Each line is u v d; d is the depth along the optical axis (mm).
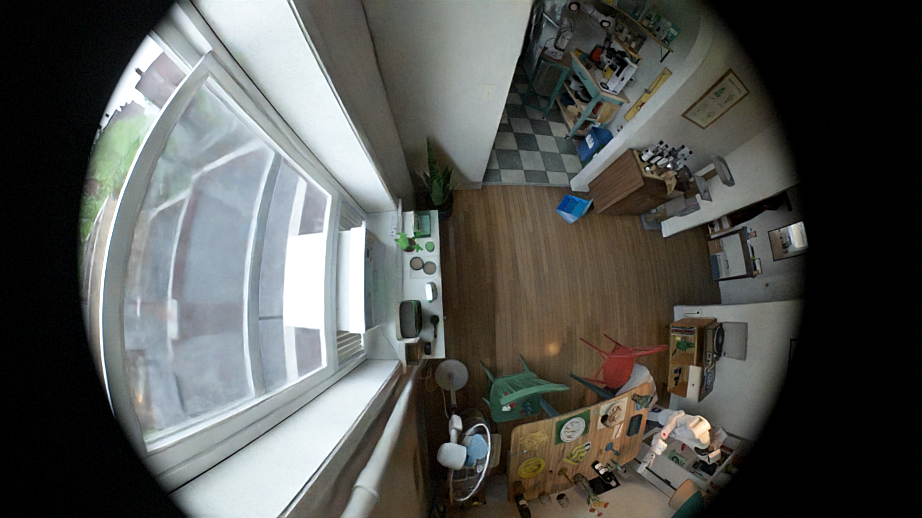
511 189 2141
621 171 1418
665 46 662
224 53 182
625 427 921
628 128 1135
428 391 1721
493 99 1024
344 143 623
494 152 2247
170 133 142
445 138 1374
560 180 2168
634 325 1784
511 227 2047
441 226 2057
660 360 1654
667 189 1181
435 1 475
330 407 496
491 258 1983
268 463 205
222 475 120
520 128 2337
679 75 524
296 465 229
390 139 1084
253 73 275
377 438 559
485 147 1483
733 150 749
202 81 168
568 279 1924
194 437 126
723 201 1018
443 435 1611
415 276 1203
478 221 2064
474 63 789
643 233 2021
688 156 1129
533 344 1798
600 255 1971
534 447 912
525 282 1928
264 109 365
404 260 1228
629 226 2042
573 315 1845
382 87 862
